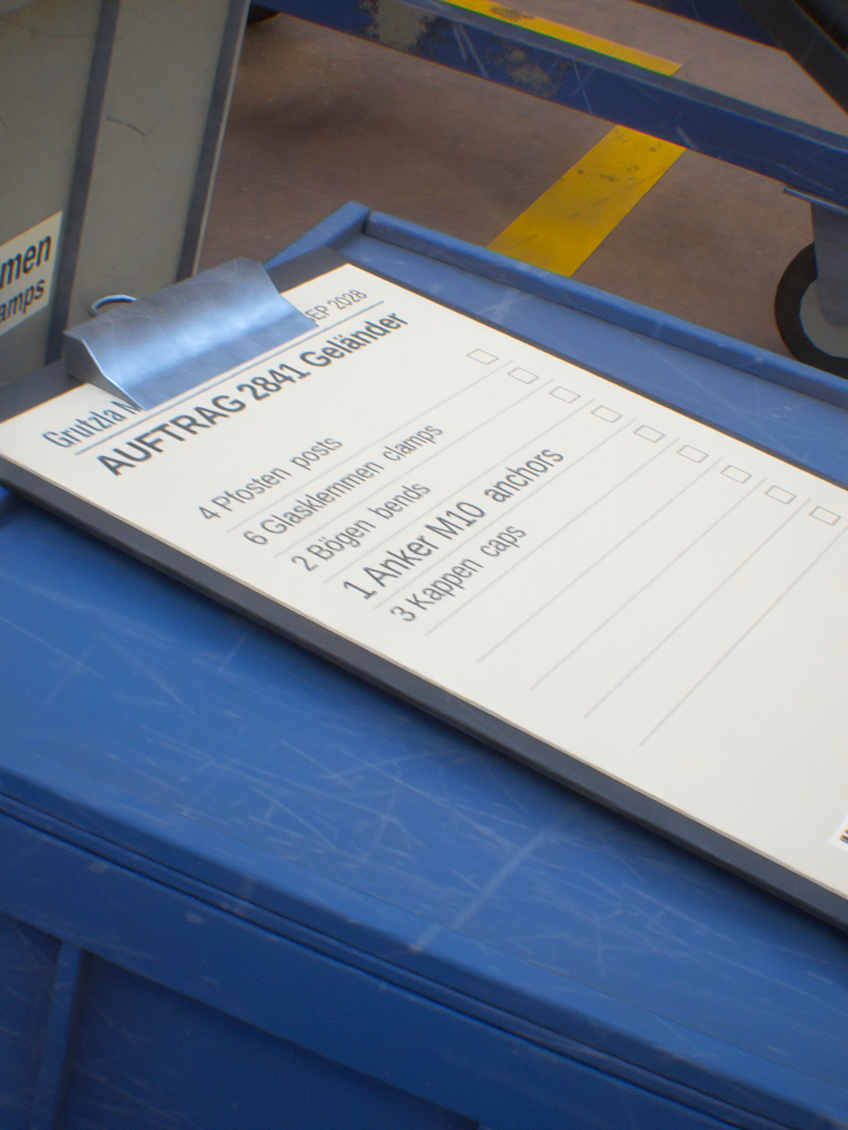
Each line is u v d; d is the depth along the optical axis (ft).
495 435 2.199
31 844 1.591
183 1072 1.677
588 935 1.599
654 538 2.086
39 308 2.962
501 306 2.599
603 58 5.702
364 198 6.208
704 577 2.041
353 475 2.054
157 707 1.723
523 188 6.599
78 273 2.985
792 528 2.175
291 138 6.511
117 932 1.599
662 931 1.623
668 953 1.602
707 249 6.515
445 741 1.776
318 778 1.691
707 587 2.025
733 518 2.163
